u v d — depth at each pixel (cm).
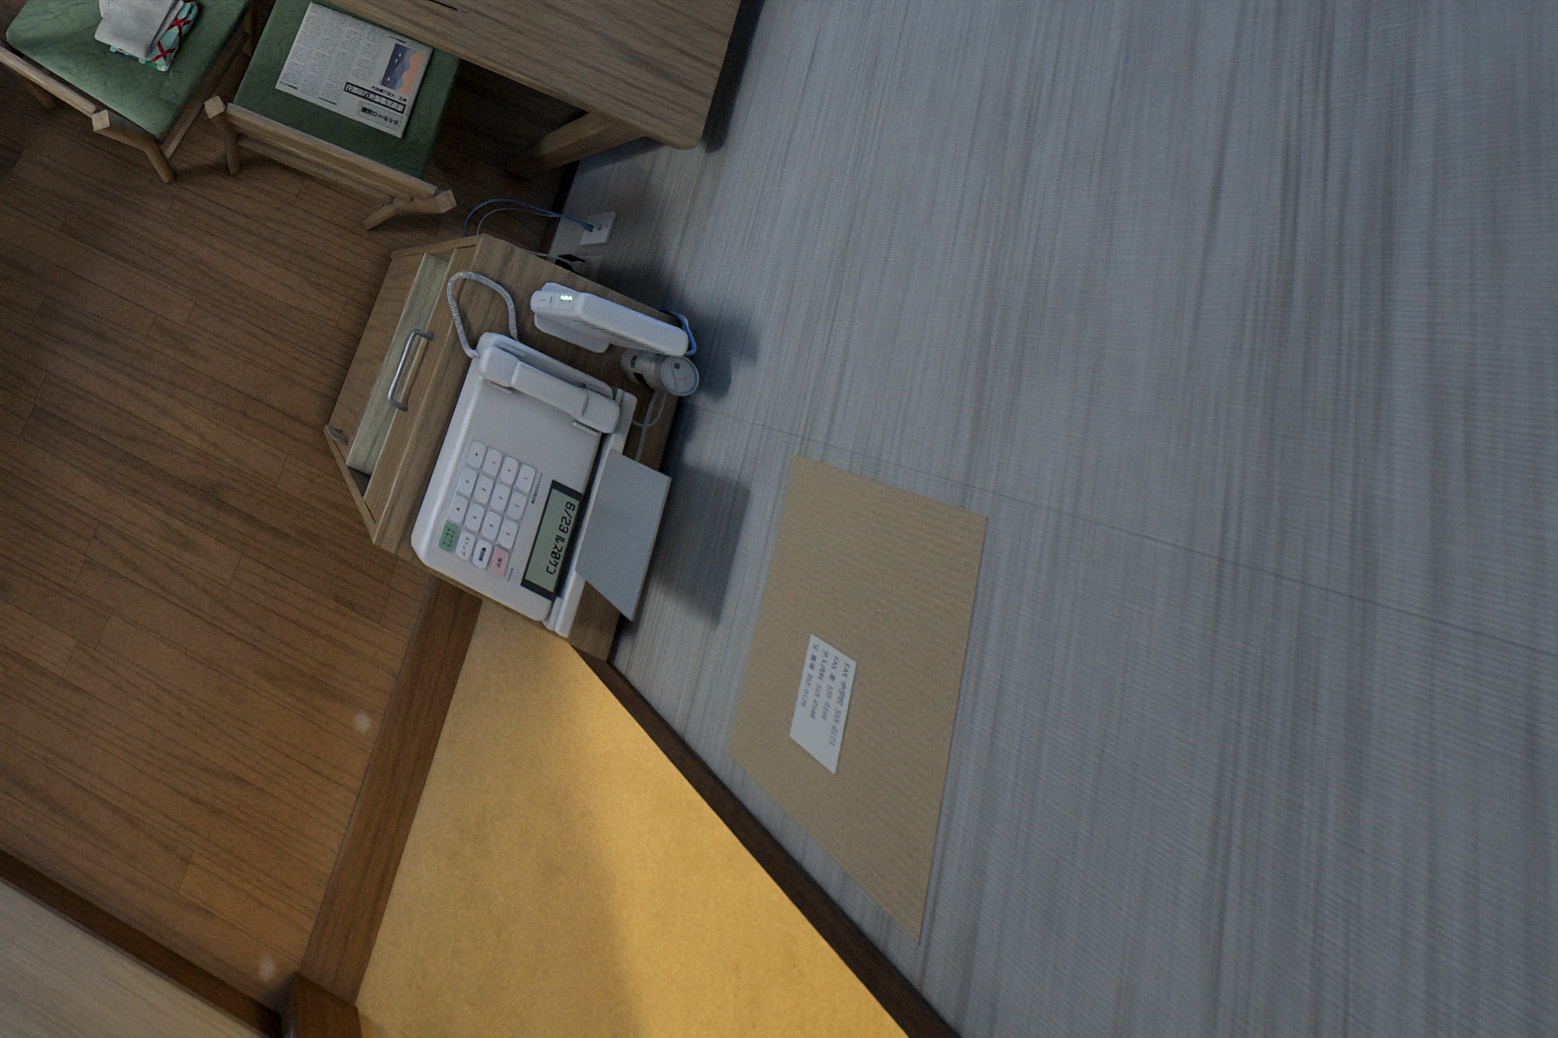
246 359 175.6
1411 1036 33.8
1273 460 45.7
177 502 167.4
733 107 123.6
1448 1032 33.0
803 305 89.3
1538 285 39.0
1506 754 34.4
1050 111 69.2
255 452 170.2
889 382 73.7
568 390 93.7
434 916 147.5
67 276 180.7
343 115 147.0
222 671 158.7
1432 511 39.2
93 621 161.1
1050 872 47.6
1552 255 38.9
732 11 124.8
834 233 89.4
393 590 162.7
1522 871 32.9
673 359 94.9
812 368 83.9
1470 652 36.4
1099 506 53.1
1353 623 40.2
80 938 140.6
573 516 92.7
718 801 71.5
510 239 183.0
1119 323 56.7
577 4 125.1
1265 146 52.6
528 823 151.6
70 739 155.4
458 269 114.7
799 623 72.1
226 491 168.0
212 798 152.7
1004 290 66.4
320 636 160.4
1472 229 41.9
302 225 184.0
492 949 146.1
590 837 150.9
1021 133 71.1
